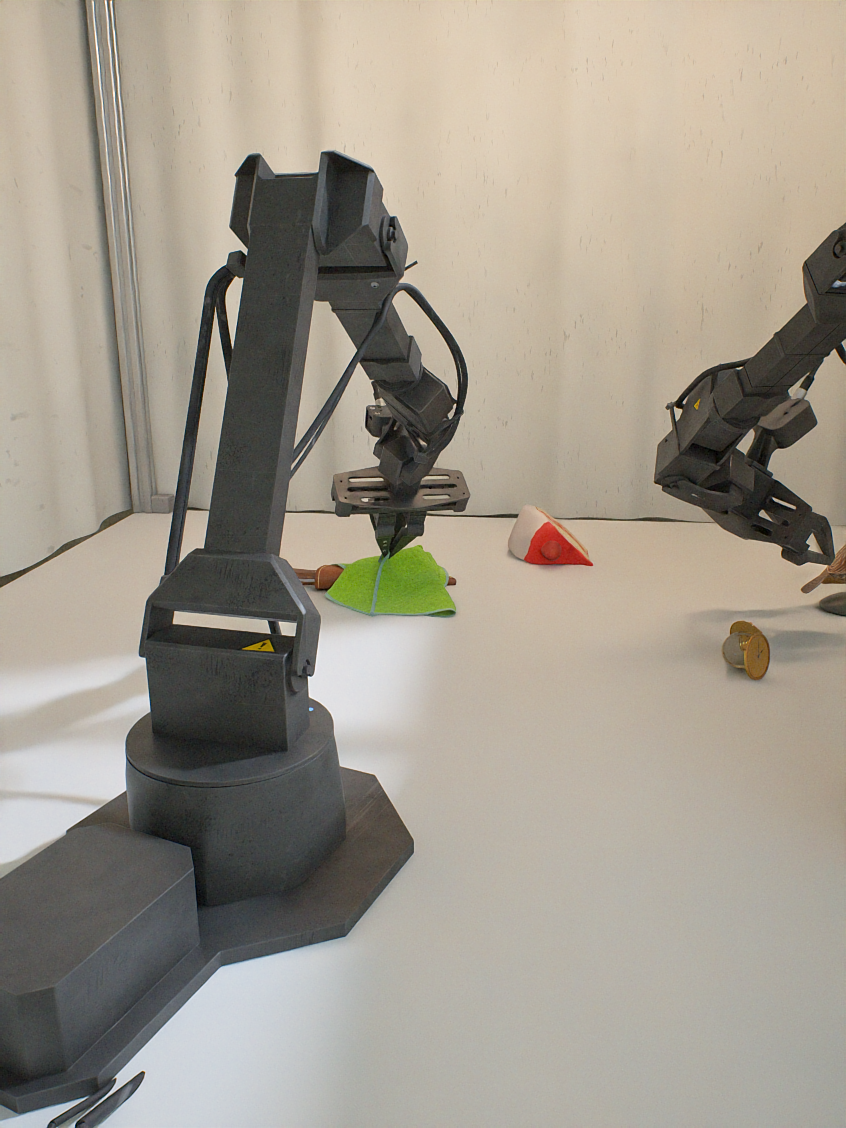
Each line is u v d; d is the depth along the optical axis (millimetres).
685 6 1211
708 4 1200
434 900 516
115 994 414
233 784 486
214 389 1405
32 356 1152
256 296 553
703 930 492
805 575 1117
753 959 470
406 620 963
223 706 520
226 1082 397
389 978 457
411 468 917
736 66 1211
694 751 685
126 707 759
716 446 803
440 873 541
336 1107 385
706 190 1259
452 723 730
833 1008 438
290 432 545
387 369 781
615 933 490
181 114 1301
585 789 633
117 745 695
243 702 515
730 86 1219
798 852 561
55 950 399
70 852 470
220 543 532
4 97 1078
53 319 1209
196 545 1253
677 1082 397
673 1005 440
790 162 1245
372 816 583
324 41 1254
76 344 1263
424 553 1075
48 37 1176
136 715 745
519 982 455
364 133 1291
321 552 1219
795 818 597
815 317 628
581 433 1375
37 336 1173
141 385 1386
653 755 679
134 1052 410
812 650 880
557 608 999
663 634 922
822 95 1214
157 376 1424
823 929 493
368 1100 388
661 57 1224
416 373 793
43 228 1178
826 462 1338
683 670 834
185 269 1364
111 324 1381
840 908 509
